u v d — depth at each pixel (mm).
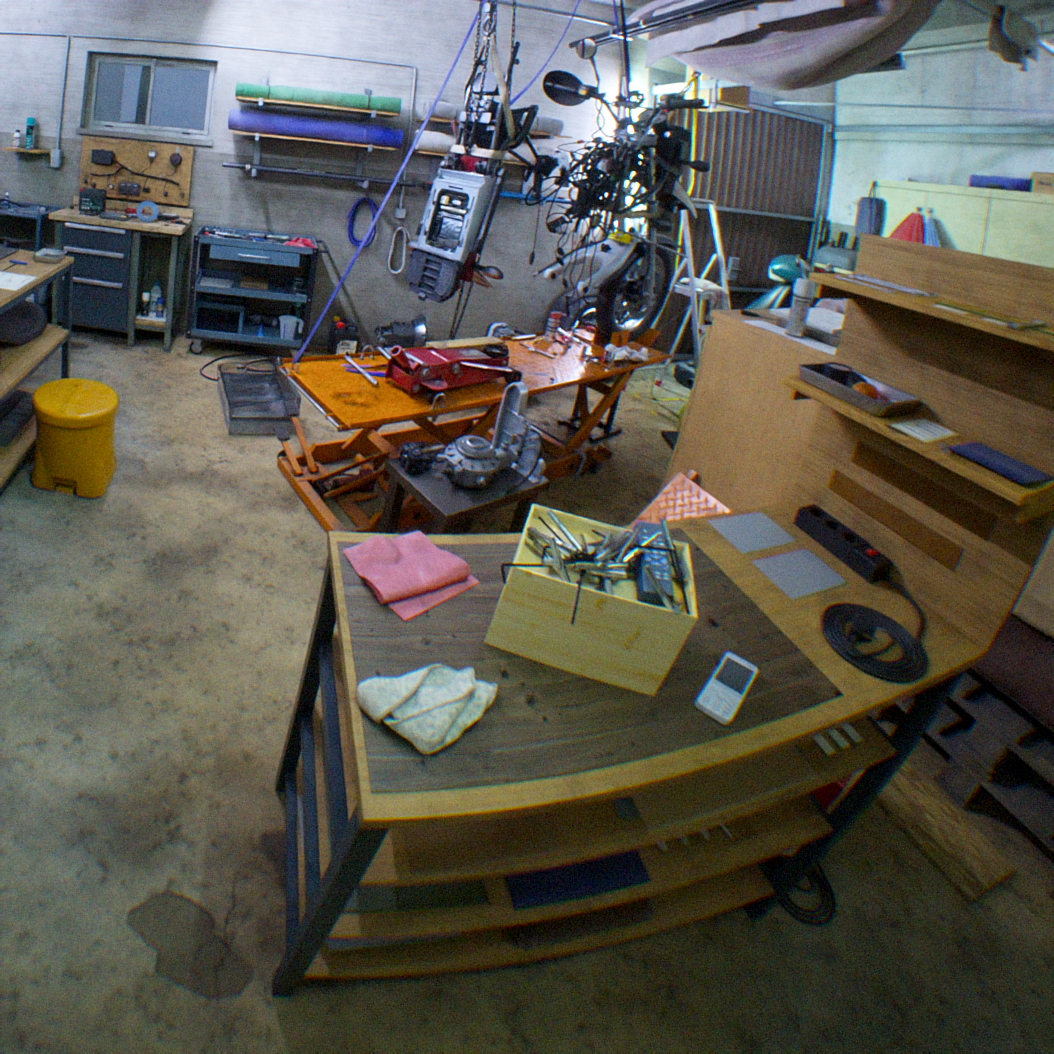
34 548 1677
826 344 1283
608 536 634
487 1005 386
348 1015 396
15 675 1138
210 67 4116
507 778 395
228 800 864
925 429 529
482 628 640
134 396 2997
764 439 1364
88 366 3308
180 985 444
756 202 3889
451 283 2230
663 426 2842
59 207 4088
